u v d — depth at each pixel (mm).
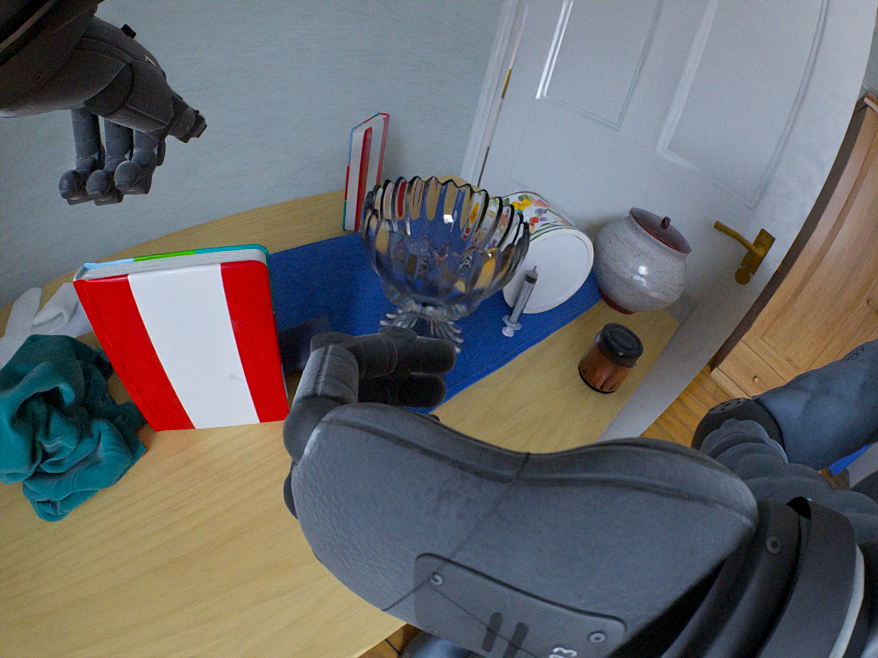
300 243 611
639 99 677
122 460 246
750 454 153
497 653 55
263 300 252
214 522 265
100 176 116
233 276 228
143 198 504
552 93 858
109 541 205
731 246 645
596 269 632
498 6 714
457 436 70
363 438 68
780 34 340
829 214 1044
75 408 227
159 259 214
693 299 764
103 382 297
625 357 440
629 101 702
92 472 215
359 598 253
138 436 295
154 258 213
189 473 290
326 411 81
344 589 256
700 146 627
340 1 500
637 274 551
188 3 323
